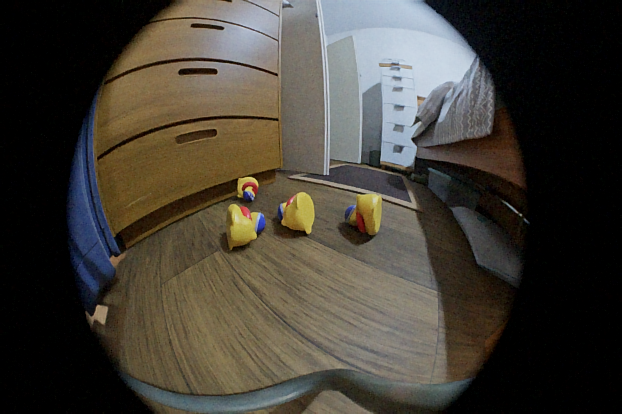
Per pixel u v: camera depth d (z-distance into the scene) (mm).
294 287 176
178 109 212
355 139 1404
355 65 937
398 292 144
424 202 453
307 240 269
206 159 351
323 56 449
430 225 285
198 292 149
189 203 365
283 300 157
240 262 215
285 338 113
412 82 593
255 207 416
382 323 112
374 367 69
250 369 77
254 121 445
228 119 362
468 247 159
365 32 691
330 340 108
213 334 102
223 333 107
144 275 135
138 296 92
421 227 282
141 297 94
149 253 192
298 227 266
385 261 202
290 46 494
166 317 94
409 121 829
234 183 498
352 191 530
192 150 302
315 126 679
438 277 137
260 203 443
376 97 1248
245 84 348
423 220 314
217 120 332
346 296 157
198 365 61
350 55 896
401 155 1031
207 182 377
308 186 603
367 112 1437
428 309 101
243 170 480
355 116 1281
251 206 424
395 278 167
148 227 244
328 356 92
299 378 65
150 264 166
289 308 147
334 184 596
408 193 523
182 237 267
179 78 160
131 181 156
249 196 433
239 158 451
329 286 174
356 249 238
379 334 101
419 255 196
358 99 1151
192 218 359
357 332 111
